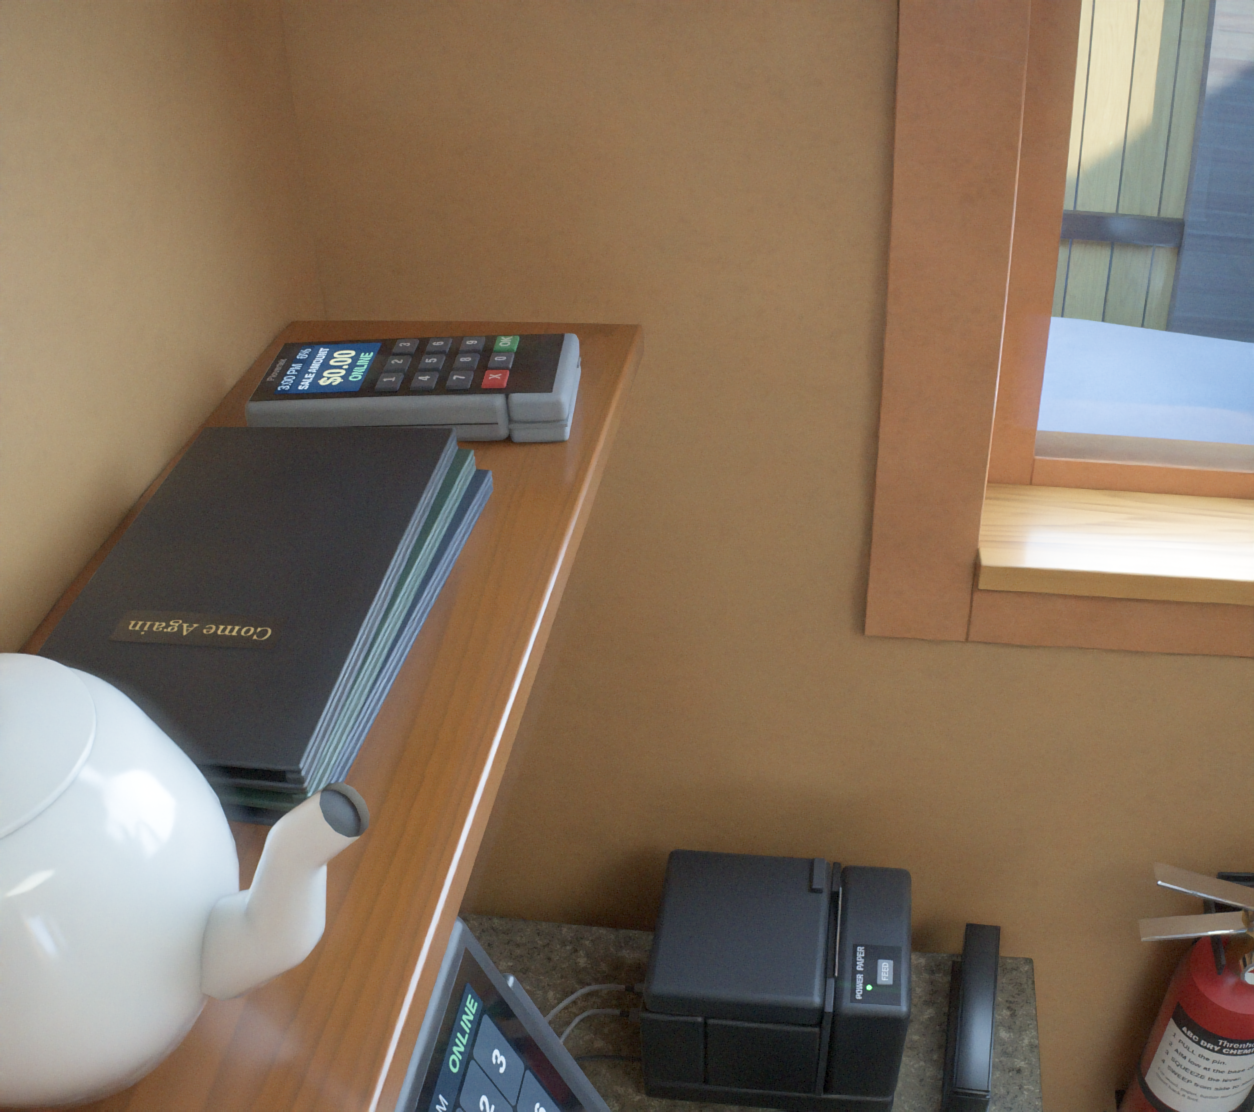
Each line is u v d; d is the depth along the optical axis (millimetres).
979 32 688
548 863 1163
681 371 862
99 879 313
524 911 1209
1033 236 843
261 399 661
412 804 457
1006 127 718
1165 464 926
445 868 432
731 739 1043
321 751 442
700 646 993
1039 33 764
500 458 654
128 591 509
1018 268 858
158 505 563
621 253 820
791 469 892
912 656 968
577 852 1149
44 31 516
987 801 1041
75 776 318
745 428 880
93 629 488
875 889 975
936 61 702
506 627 539
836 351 836
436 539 563
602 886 1170
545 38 745
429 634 538
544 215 812
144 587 511
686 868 997
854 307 816
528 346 695
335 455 591
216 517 552
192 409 696
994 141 724
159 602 501
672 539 941
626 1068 1016
